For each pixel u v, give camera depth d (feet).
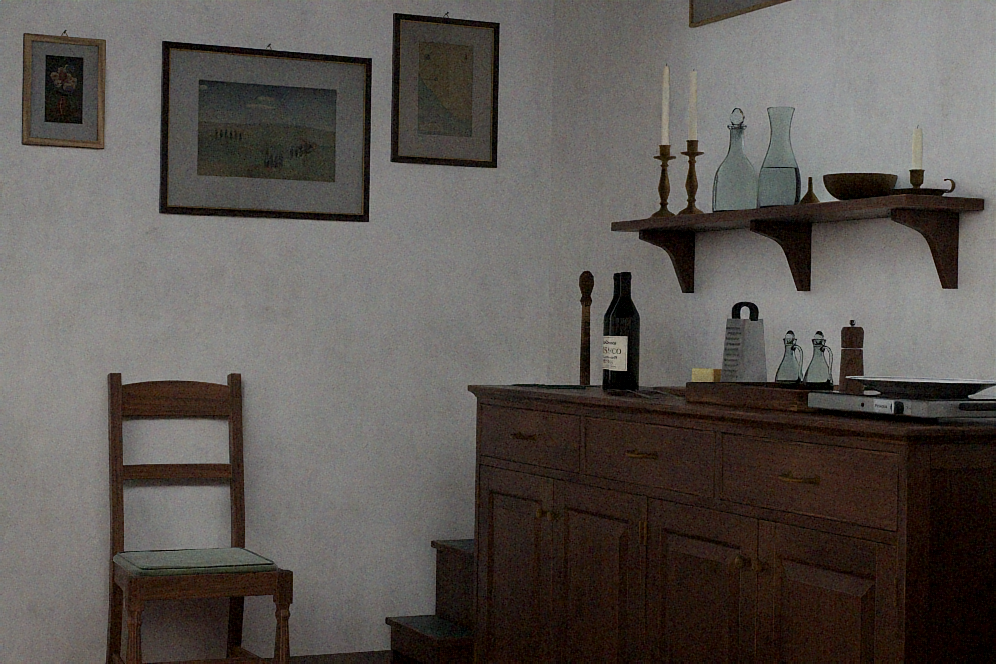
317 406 16.890
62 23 15.852
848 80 13.283
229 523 16.543
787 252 13.623
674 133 15.639
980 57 11.918
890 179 12.375
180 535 16.350
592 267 17.032
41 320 15.803
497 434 15.204
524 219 17.778
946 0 12.252
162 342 16.260
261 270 16.645
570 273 17.458
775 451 11.296
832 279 13.433
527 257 17.796
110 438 15.829
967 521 10.268
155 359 16.235
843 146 13.329
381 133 17.130
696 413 12.054
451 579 16.814
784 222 13.582
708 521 12.030
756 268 14.398
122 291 16.102
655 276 15.911
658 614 12.631
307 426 16.851
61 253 15.870
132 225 16.133
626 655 13.053
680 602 12.361
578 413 13.807
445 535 17.457
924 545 10.113
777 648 11.274
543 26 17.842
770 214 13.036
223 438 16.510
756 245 14.403
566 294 17.532
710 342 15.033
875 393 11.006
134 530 16.172
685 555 12.308
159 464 16.044
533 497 14.538
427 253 17.344
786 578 11.179
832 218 13.022
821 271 13.566
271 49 16.653
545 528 14.323
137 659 14.597
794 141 13.925
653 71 15.999
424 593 17.371
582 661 13.704
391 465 17.211
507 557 14.991
